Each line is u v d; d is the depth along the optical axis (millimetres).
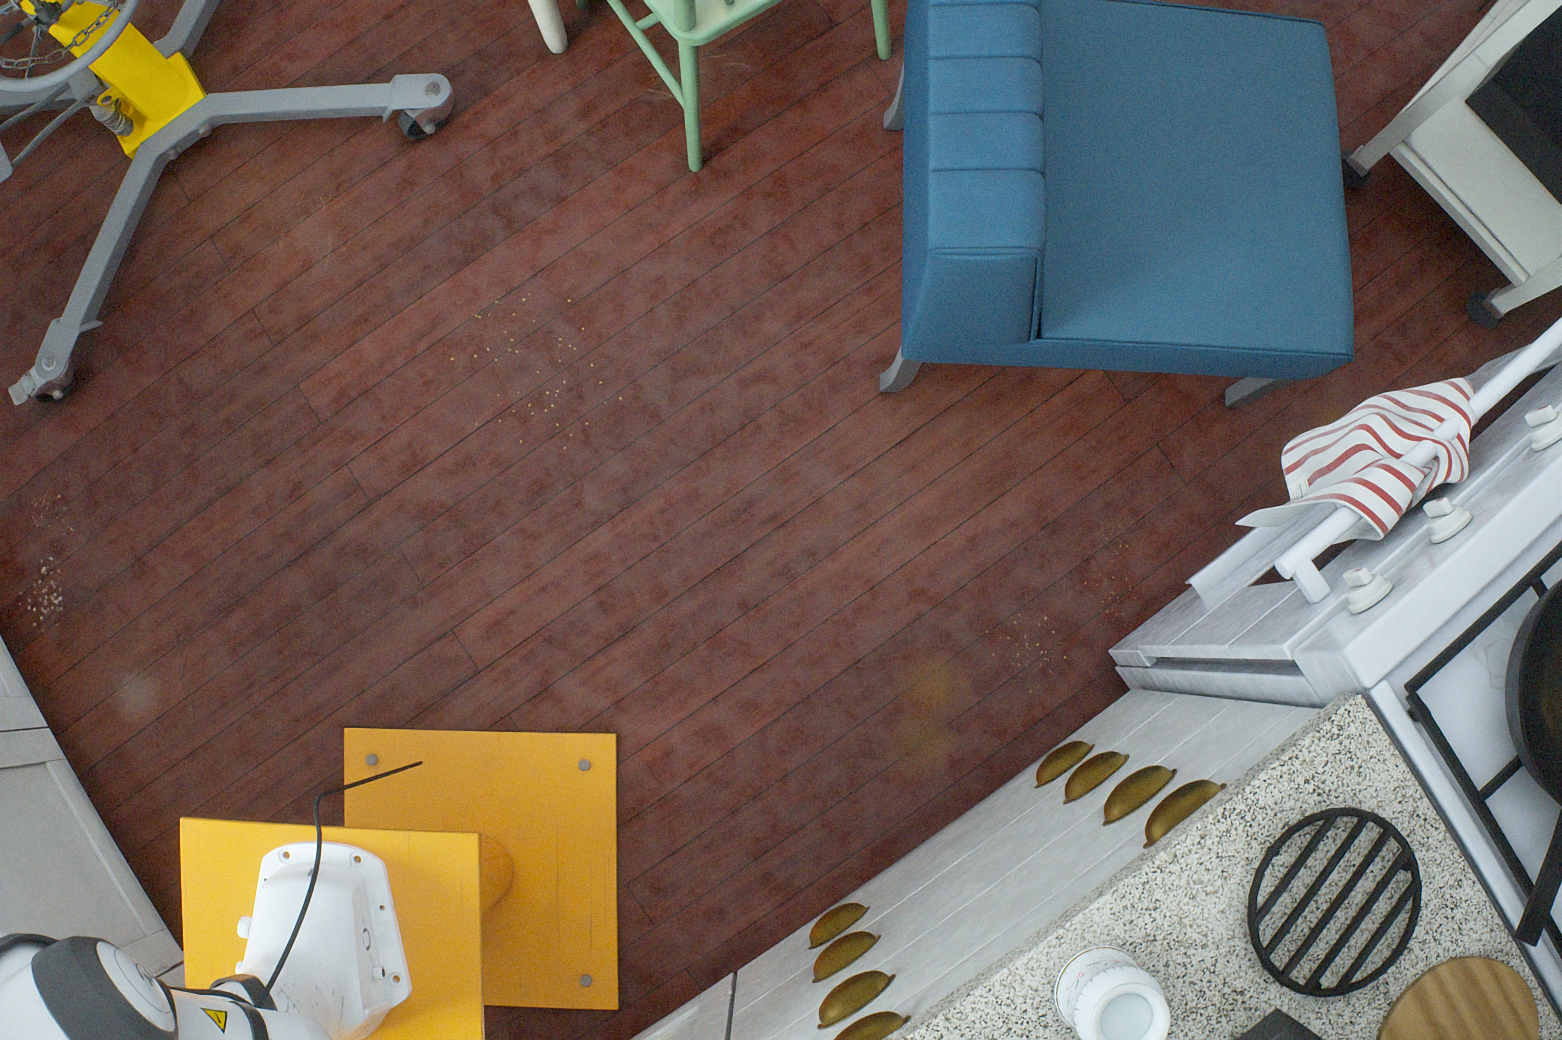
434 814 1952
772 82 2124
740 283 2077
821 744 1977
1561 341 1317
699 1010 1727
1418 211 2091
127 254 2094
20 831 1638
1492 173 1872
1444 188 1883
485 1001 1912
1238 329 1612
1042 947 1055
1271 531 1802
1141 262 1614
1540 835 1072
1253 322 1612
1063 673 1989
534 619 2006
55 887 1634
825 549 2018
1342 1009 1043
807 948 1692
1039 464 2034
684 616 2005
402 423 2050
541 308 2074
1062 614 2002
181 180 2112
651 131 2114
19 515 2033
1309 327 1612
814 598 2008
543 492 2033
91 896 1708
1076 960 1046
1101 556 2014
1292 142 1639
